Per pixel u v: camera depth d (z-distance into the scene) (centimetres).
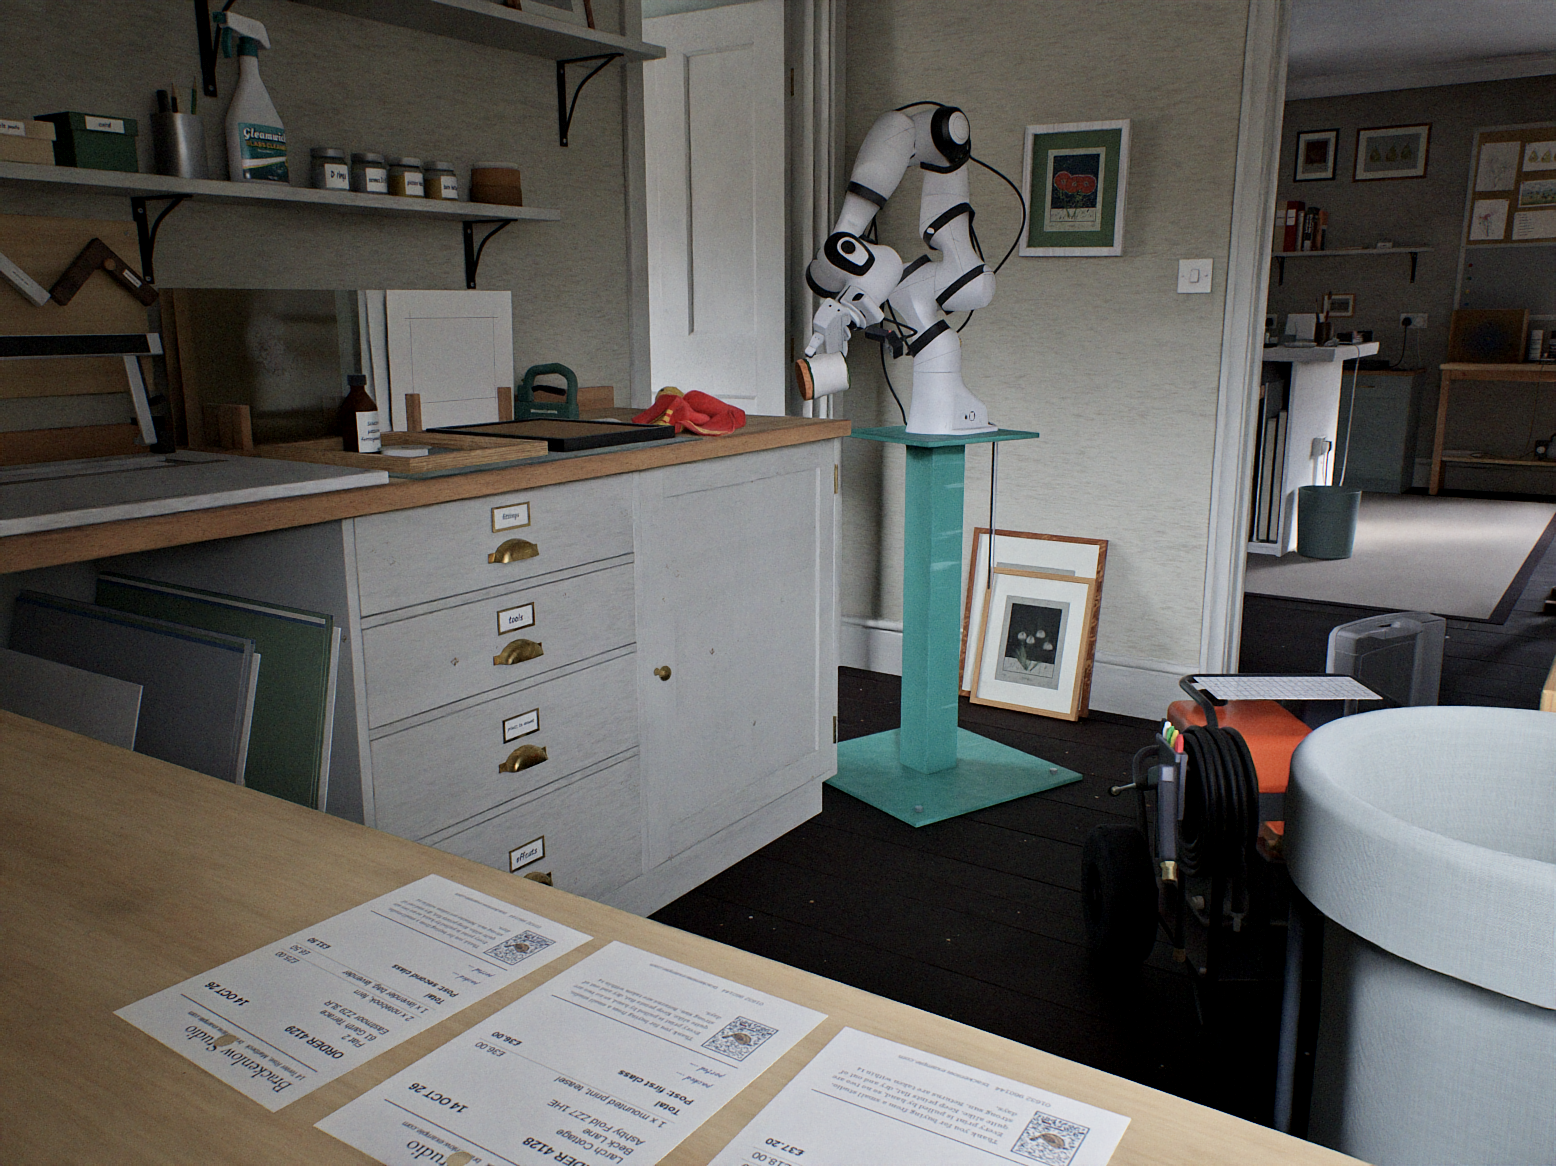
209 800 70.5
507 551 197.7
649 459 221.3
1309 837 108.3
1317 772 109.8
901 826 289.9
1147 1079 196.1
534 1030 47.9
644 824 237.1
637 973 51.9
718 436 242.1
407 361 237.9
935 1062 45.7
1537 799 125.1
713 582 247.4
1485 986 95.0
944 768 320.9
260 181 219.0
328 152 229.3
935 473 302.3
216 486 164.0
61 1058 46.7
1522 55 709.1
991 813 297.0
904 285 296.7
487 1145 41.5
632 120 306.7
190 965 53.0
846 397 401.9
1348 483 792.4
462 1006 49.6
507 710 204.4
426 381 242.2
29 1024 48.9
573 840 221.3
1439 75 736.6
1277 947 215.2
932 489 302.7
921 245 378.6
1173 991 220.9
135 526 147.9
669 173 408.0
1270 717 226.0
